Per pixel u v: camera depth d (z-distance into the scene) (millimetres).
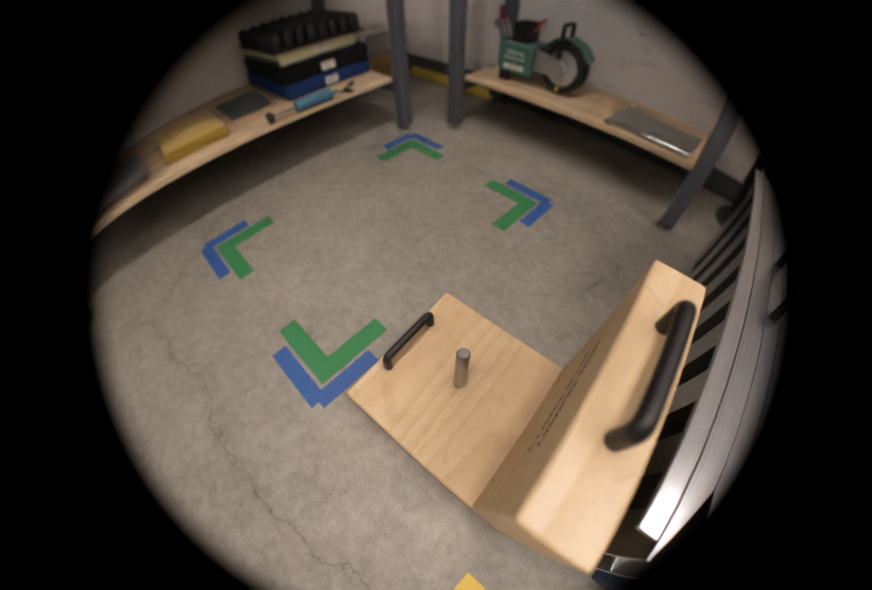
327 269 896
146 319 794
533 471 263
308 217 1033
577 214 1035
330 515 541
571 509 213
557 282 864
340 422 646
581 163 1225
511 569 488
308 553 500
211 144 926
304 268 899
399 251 937
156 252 952
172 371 704
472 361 670
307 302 828
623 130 951
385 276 880
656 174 1196
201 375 701
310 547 506
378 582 476
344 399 675
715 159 744
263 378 701
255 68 1130
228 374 705
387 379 647
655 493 253
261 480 572
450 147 1289
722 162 1047
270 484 569
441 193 1102
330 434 631
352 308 816
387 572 487
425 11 1541
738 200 1076
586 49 954
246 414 651
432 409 611
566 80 1052
